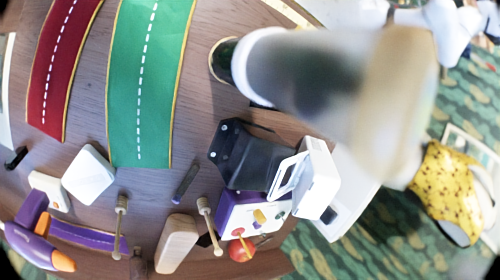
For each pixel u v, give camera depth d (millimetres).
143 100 174
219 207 274
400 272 433
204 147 238
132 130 180
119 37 131
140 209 229
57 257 56
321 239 649
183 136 218
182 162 232
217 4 166
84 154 144
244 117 246
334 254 564
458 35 160
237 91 225
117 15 118
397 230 709
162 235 257
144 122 184
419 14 252
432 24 220
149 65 162
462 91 452
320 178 191
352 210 299
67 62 106
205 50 186
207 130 229
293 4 201
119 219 171
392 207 802
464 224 154
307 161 257
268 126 270
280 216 284
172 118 197
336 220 322
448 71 544
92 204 183
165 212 253
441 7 152
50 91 102
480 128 316
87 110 144
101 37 122
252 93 115
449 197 255
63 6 69
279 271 400
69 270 60
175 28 157
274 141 211
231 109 232
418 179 391
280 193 259
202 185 263
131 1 118
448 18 153
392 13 344
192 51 180
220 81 210
